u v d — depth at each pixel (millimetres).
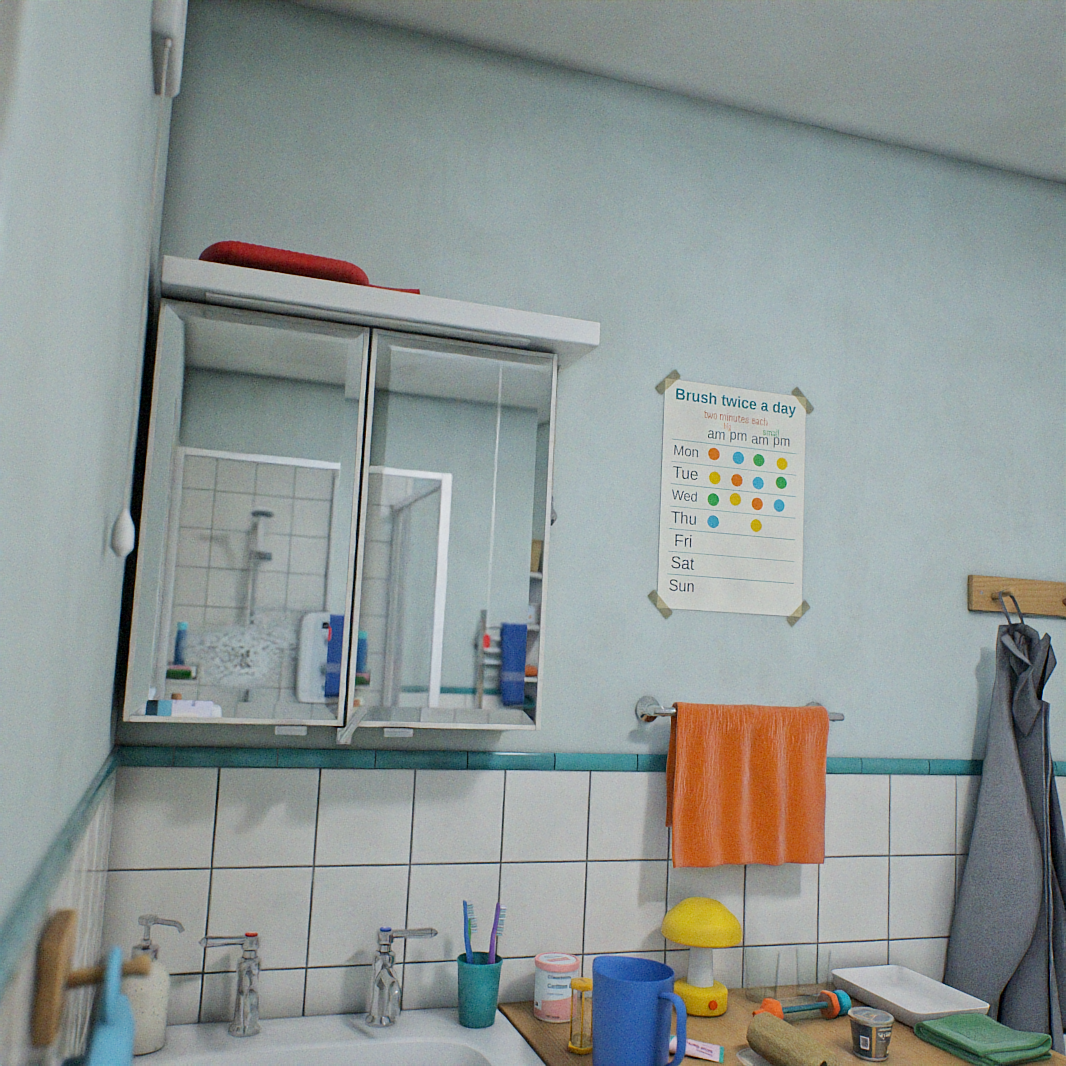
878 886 1948
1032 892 1882
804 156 2047
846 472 2014
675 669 1862
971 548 2093
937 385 2101
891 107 1978
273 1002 1592
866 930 1932
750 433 1951
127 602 1578
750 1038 1507
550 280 1851
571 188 1880
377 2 1730
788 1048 1433
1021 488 2146
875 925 1939
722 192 1980
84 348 764
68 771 908
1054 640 2139
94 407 868
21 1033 680
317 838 1634
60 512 706
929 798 2001
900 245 2102
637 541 1861
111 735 1465
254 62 1716
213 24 1700
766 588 1933
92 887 1234
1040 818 1914
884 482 2040
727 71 1883
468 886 1703
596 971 1395
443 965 1679
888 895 1958
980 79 1871
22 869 669
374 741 1682
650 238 1922
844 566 1994
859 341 2050
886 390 2061
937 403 2097
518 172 1850
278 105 1723
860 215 2077
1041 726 1930
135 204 1112
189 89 1679
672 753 1792
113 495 1142
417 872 1679
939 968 1975
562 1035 1568
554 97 1885
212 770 1593
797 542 1963
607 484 1852
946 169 2156
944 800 2011
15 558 541
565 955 1680
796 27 1743
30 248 510
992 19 1698
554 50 1843
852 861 1935
